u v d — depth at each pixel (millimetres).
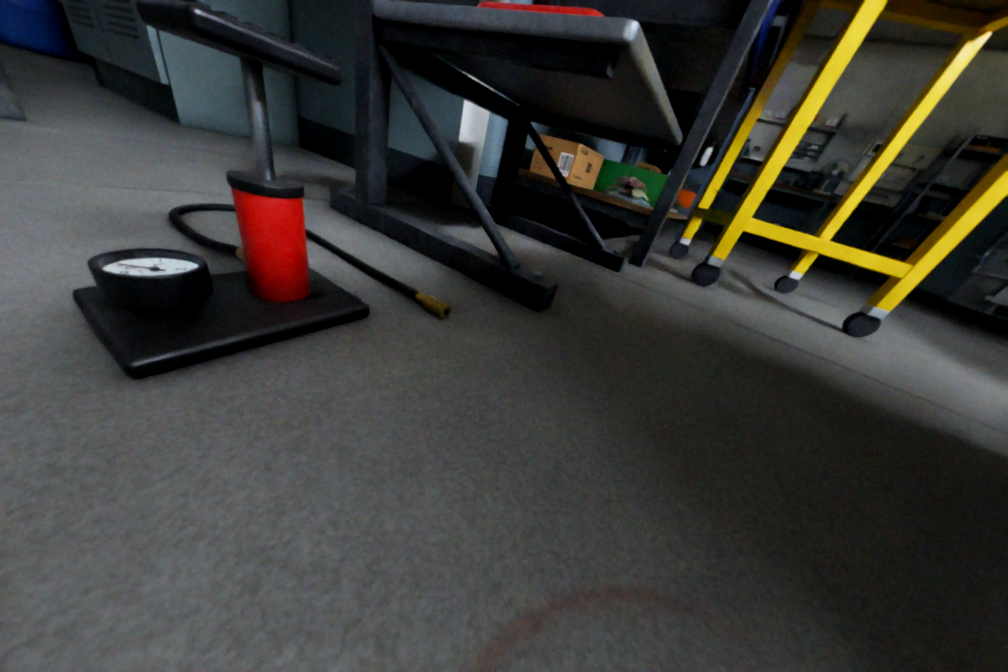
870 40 4149
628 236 1597
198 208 444
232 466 165
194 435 174
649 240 910
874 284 4428
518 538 171
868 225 4672
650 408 313
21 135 531
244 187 226
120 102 1098
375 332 303
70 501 136
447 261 510
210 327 228
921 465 355
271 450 178
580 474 220
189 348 208
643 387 344
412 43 431
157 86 1057
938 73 914
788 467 288
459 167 462
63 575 117
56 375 183
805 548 215
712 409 342
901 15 878
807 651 160
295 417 200
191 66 982
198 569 128
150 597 118
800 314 964
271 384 218
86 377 187
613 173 1288
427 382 261
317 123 1212
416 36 424
